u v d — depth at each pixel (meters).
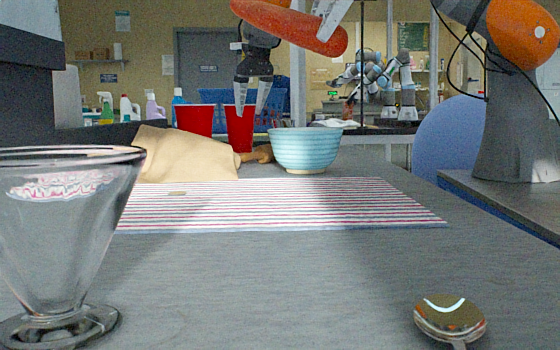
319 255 0.454
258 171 1.034
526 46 1.361
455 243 0.489
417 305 0.308
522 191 1.269
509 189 1.300
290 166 0.984
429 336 0.294
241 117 1.406
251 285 0.379
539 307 0.334
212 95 3.402
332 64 10.414
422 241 0.497
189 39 8.051
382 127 3.280
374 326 0.308
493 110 1.468
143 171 0.978
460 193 1.433
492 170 1.442
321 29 0.628
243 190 0.786
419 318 0.299
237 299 0.352
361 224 0.558
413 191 0.782
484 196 1.226
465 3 1.407
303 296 0.357
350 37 10.384
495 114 1.458
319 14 0.677
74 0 7.827
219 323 0.314
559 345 0.282
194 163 0.895
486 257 0.444
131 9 7.886
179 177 0.868
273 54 10.330
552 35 1.353
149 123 1.388
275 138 0.975
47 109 0.780
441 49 10.509
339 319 0.318
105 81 7.962
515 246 0.477
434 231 0.536
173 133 0.937
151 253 0.464
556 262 0.428
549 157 1.422
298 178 0.912
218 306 0.340
